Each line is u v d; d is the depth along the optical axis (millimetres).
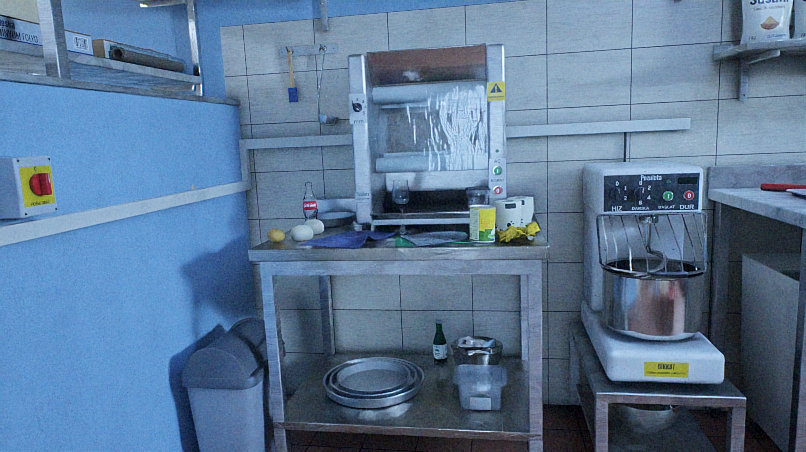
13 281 1244
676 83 2043
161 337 1785
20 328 1260
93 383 1483
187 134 1956
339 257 1678
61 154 1388
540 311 1630
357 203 1952
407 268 1678
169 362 1825
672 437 1816
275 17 2257
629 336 1754
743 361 2019
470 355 2057
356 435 2150
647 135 2089
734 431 1580
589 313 2016
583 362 1867
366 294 2382
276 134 2336
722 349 2100
